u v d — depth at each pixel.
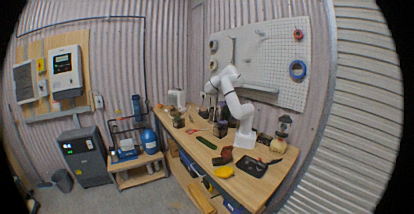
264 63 0.813
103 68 1.121
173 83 1.685
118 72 1.232
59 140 0.744
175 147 1.610
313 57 0.540
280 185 0.755
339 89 0.407
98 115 1.195
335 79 0.409
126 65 1.266
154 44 1.388
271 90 0.716
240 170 0.562
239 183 0.482
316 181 0.517
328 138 0.484
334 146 0.441
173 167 1.468
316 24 0.450
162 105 1.544
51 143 0.804
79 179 0.907
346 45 0.322
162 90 1.609
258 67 0.863
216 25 1.175
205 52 1.430
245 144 0.740
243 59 0.964
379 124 0.197
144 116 1.558
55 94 0.710
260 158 0.606
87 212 0.682
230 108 0.685
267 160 0.614
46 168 0.721
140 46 1.309
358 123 0.320
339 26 0.316
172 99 1.508
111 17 0.955
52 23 0.544
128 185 1.186
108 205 0.883
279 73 0.732
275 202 0.845
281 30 0.640
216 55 1.226
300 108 0.642
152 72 1.486
